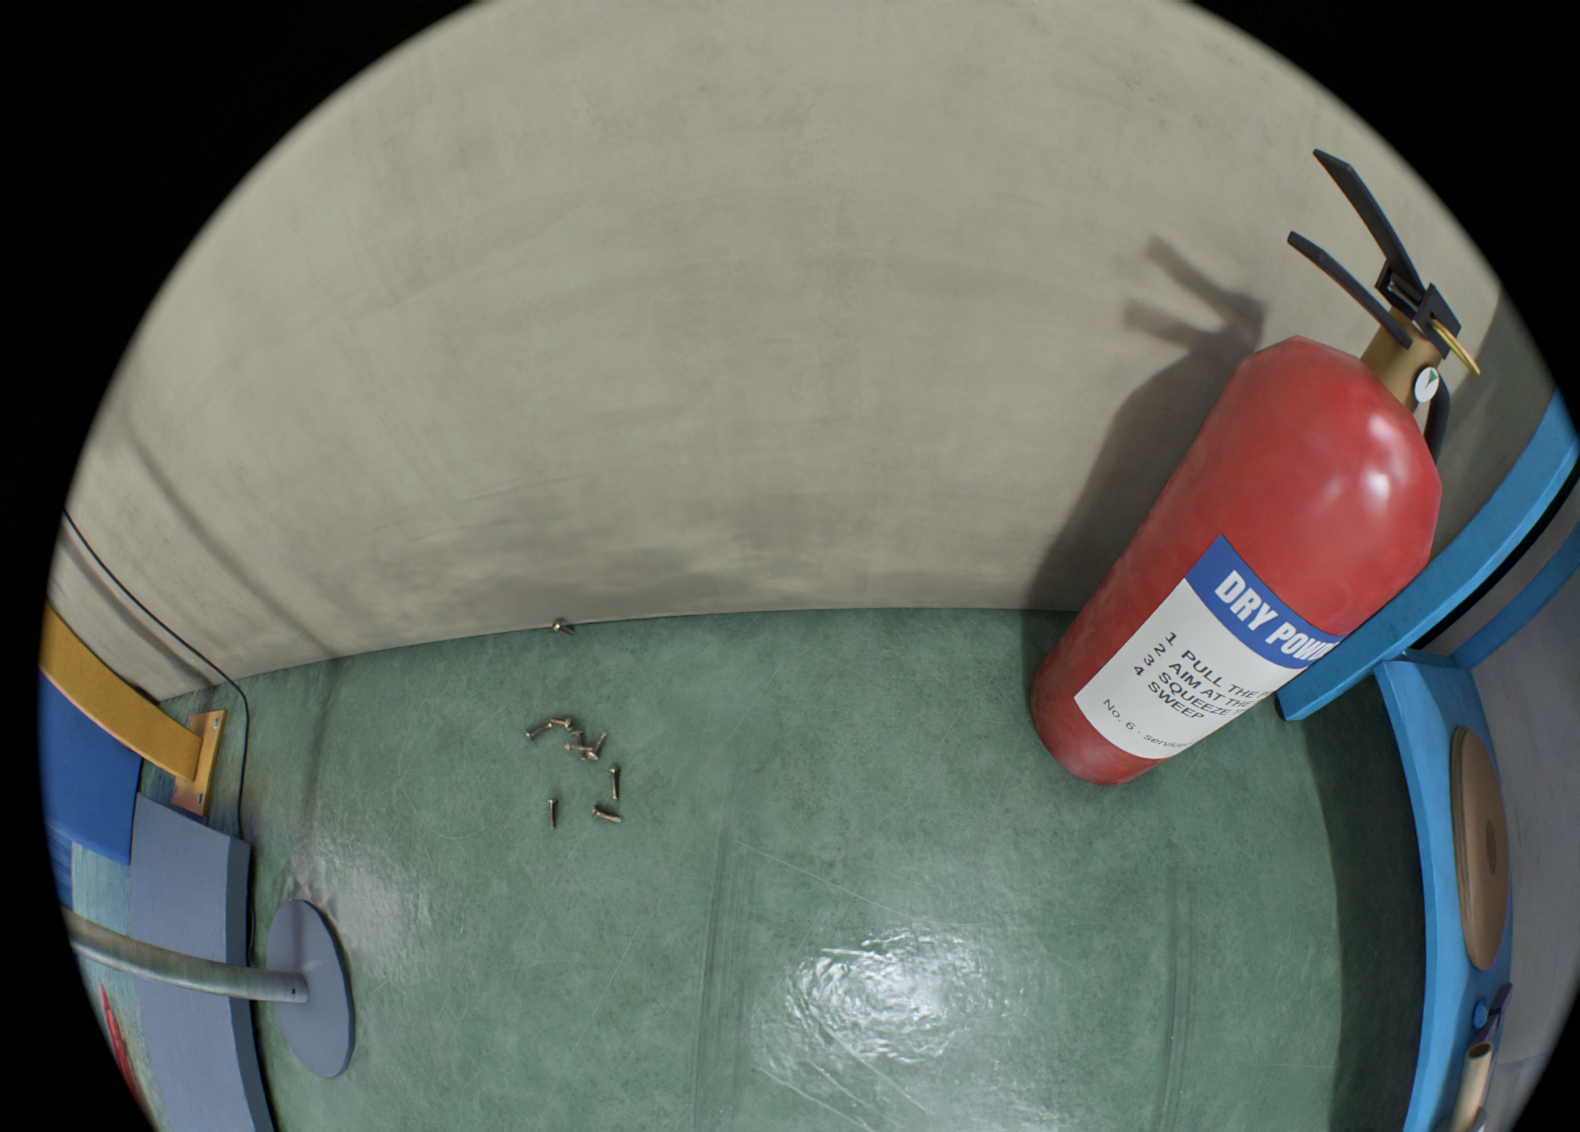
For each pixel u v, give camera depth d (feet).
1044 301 0.688
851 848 1.376
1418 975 0.989
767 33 0.185
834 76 0.283
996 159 0.419
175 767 1.016
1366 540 0.394
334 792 1.347
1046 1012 1.180
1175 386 0.811
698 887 1.319
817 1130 1.044
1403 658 1.090
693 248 0.589
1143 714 1.036
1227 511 0.607
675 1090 1.075
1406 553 0.352
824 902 1.314
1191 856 1.357
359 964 1.093
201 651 1.169
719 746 1.489
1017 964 1.242
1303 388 0.381
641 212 0.498
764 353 0.824
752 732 1.509
